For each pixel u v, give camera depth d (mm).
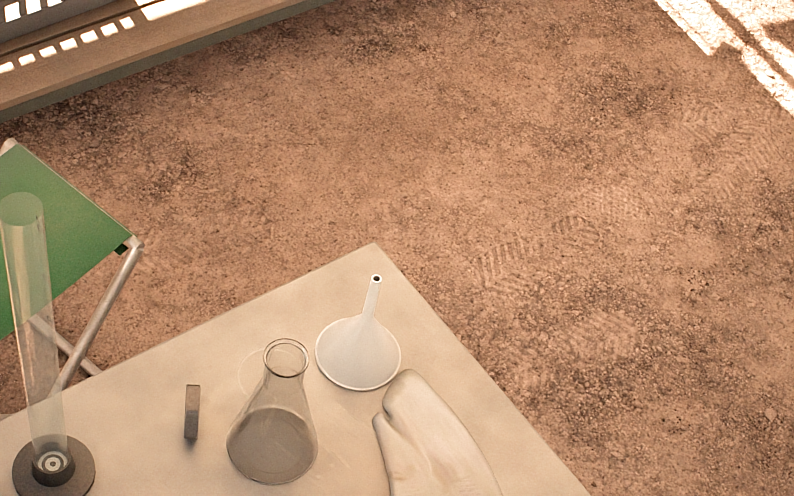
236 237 2246
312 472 1106
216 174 2330
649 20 2835
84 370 2023
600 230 2404
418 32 2673
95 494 1057
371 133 2463
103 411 1108
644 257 2381
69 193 1675
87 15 2238
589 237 2388
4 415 1576
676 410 2171
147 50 2209
